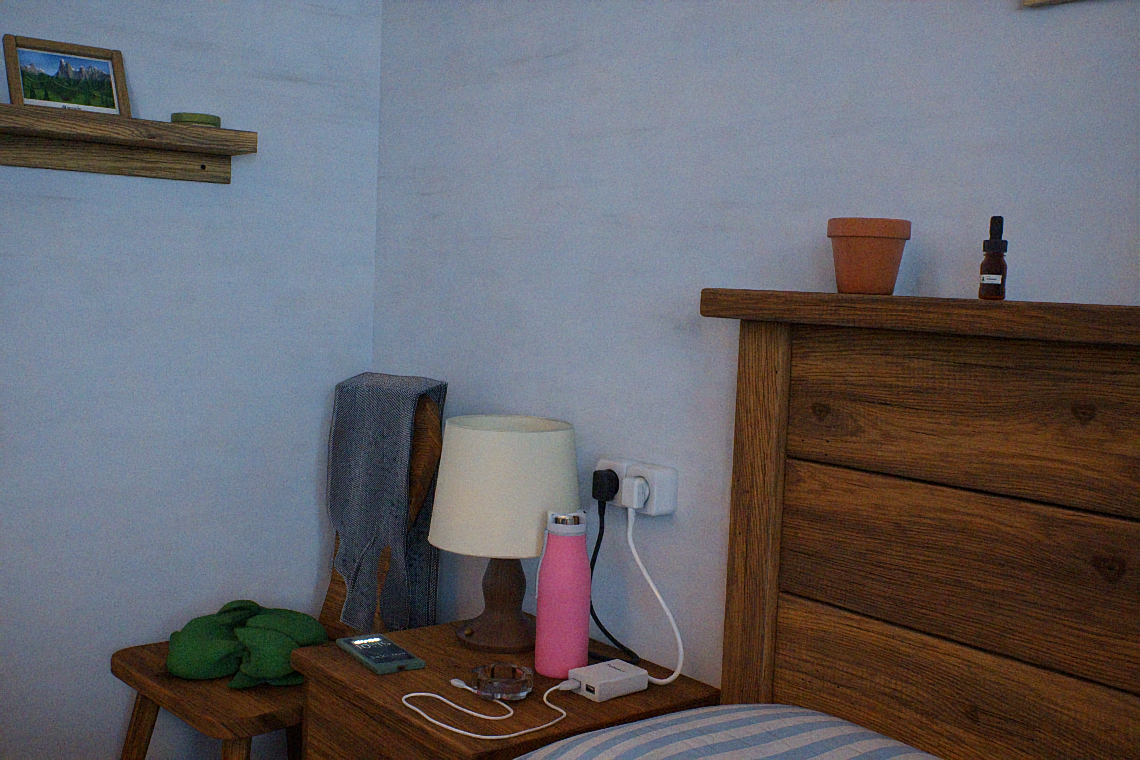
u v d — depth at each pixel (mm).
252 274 2199
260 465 2241
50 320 1990
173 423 2133
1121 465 1141
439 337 2178
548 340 1931
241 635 1860
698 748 1079
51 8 1948
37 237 1966
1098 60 1223
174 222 2102
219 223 2152
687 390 1690
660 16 1717
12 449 1971
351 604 2072
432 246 2190
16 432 1973
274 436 2254
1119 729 1147
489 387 2060
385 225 2317
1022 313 1144
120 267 2052
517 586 1759
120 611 2104
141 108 2050
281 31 2192
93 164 1993
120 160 2019
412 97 2233
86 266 2018
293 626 1926
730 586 1513
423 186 2210
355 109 2297
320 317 2290
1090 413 1164
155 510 2127
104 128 1896
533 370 1964
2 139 1904
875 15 1433
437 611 2200
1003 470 1236
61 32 1961
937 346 1294
